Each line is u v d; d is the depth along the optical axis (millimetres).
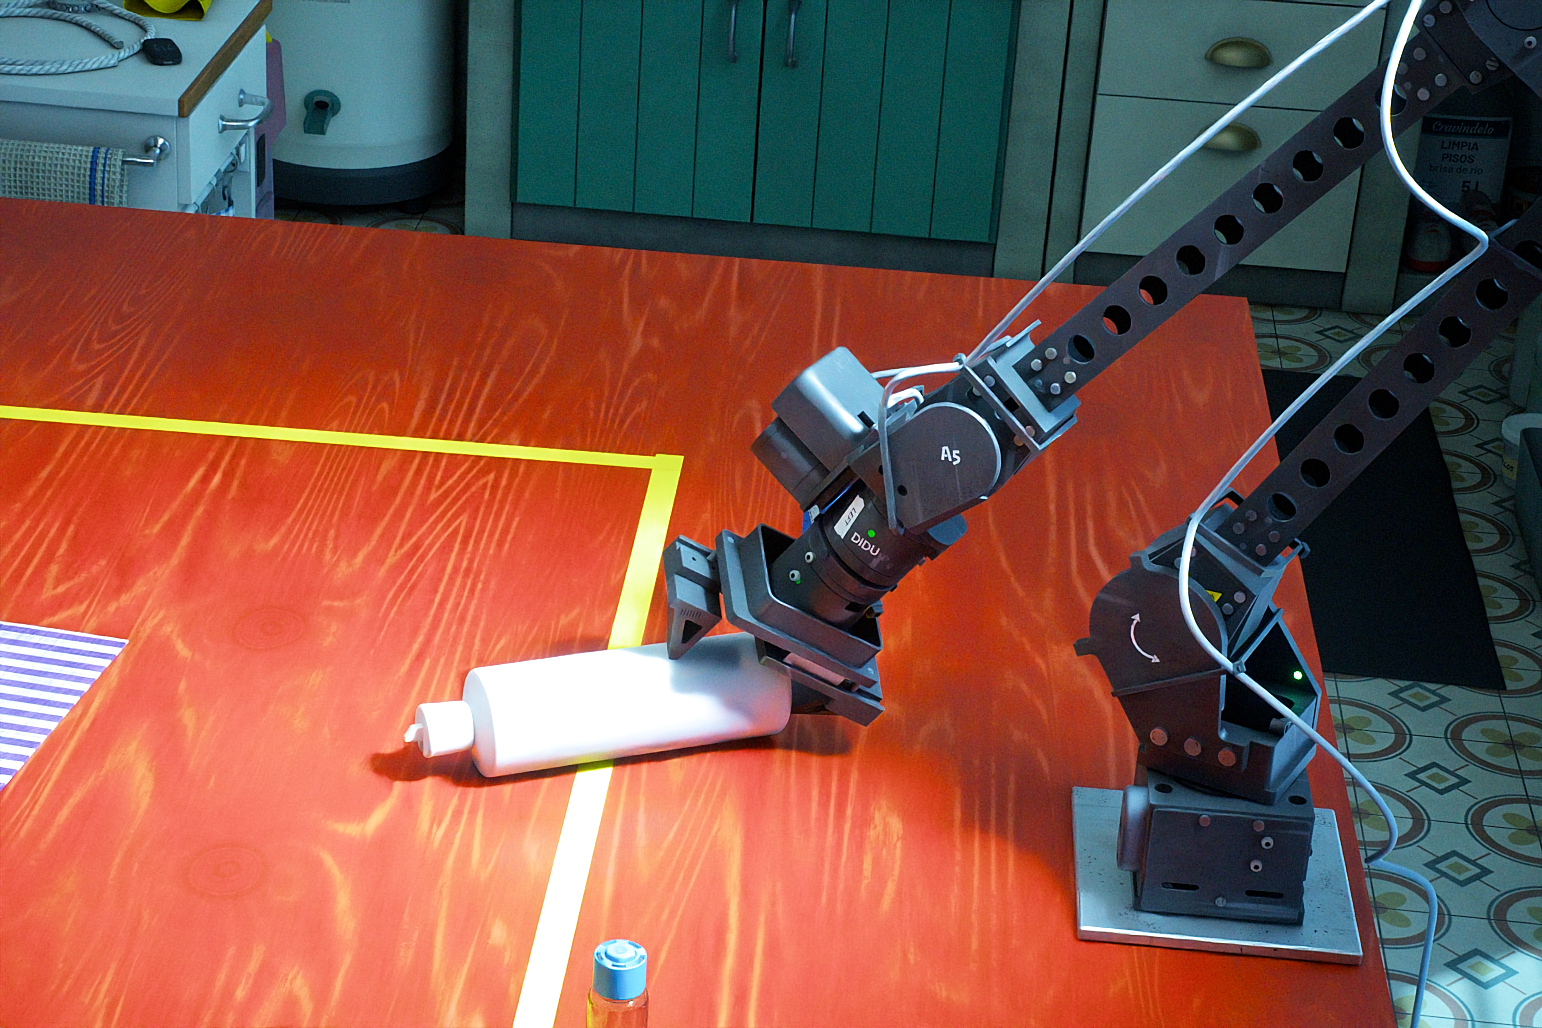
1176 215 4985
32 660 1861
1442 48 1460
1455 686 3906
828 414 1700
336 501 2085
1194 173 4954
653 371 2318
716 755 1809
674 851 1712
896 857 1720
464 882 1671
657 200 5039
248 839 1698
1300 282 5042
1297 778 1676
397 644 1909
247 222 2548
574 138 5007
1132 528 2121
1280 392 4722
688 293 2465
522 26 4937
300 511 2068
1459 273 5041
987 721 1865
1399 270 5038
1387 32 4850
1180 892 1662
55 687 1833
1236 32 4854
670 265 2518
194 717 1814
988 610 1997
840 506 1731
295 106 5063
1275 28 4846
